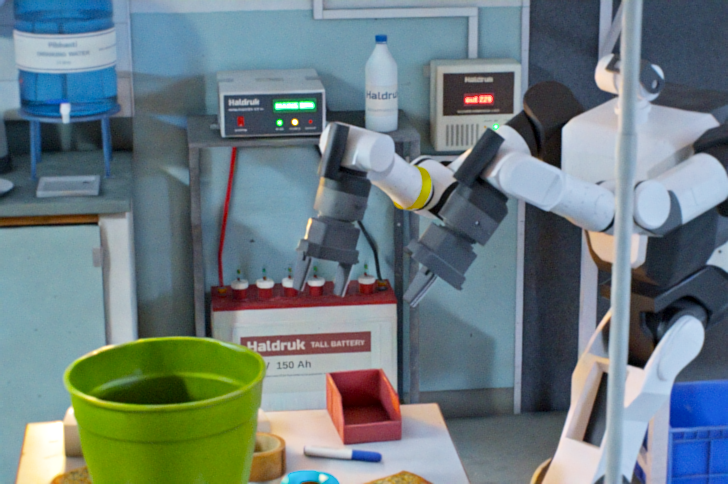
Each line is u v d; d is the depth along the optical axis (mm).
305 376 4682
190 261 4825
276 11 4652
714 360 5132
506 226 4920
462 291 4960
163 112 4691
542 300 5001
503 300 4985
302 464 2882
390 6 4690
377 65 4422
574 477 3133
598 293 5019
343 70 4724
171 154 4728
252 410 2474
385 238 4882
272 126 4390
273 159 4771
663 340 3139
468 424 5012
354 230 2927
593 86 4833
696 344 3187
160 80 4665
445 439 2984
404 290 4935
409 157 4467
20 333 4250
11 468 4350
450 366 5023
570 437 3188
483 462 4750
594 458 3122
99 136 4675
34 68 4288
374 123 4466
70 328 4263
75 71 4283
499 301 4984
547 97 3185
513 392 5070
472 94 4676
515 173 2585
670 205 2768
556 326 5031
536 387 5079
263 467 2805
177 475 2422
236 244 4828
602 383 3213
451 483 2808
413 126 4544
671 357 3136
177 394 2660
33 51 4276
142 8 4602
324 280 4894
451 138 4707
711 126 3017
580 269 4989
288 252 4855
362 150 2865
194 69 4669
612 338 1830
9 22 4560
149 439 2392
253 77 4544
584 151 3045
